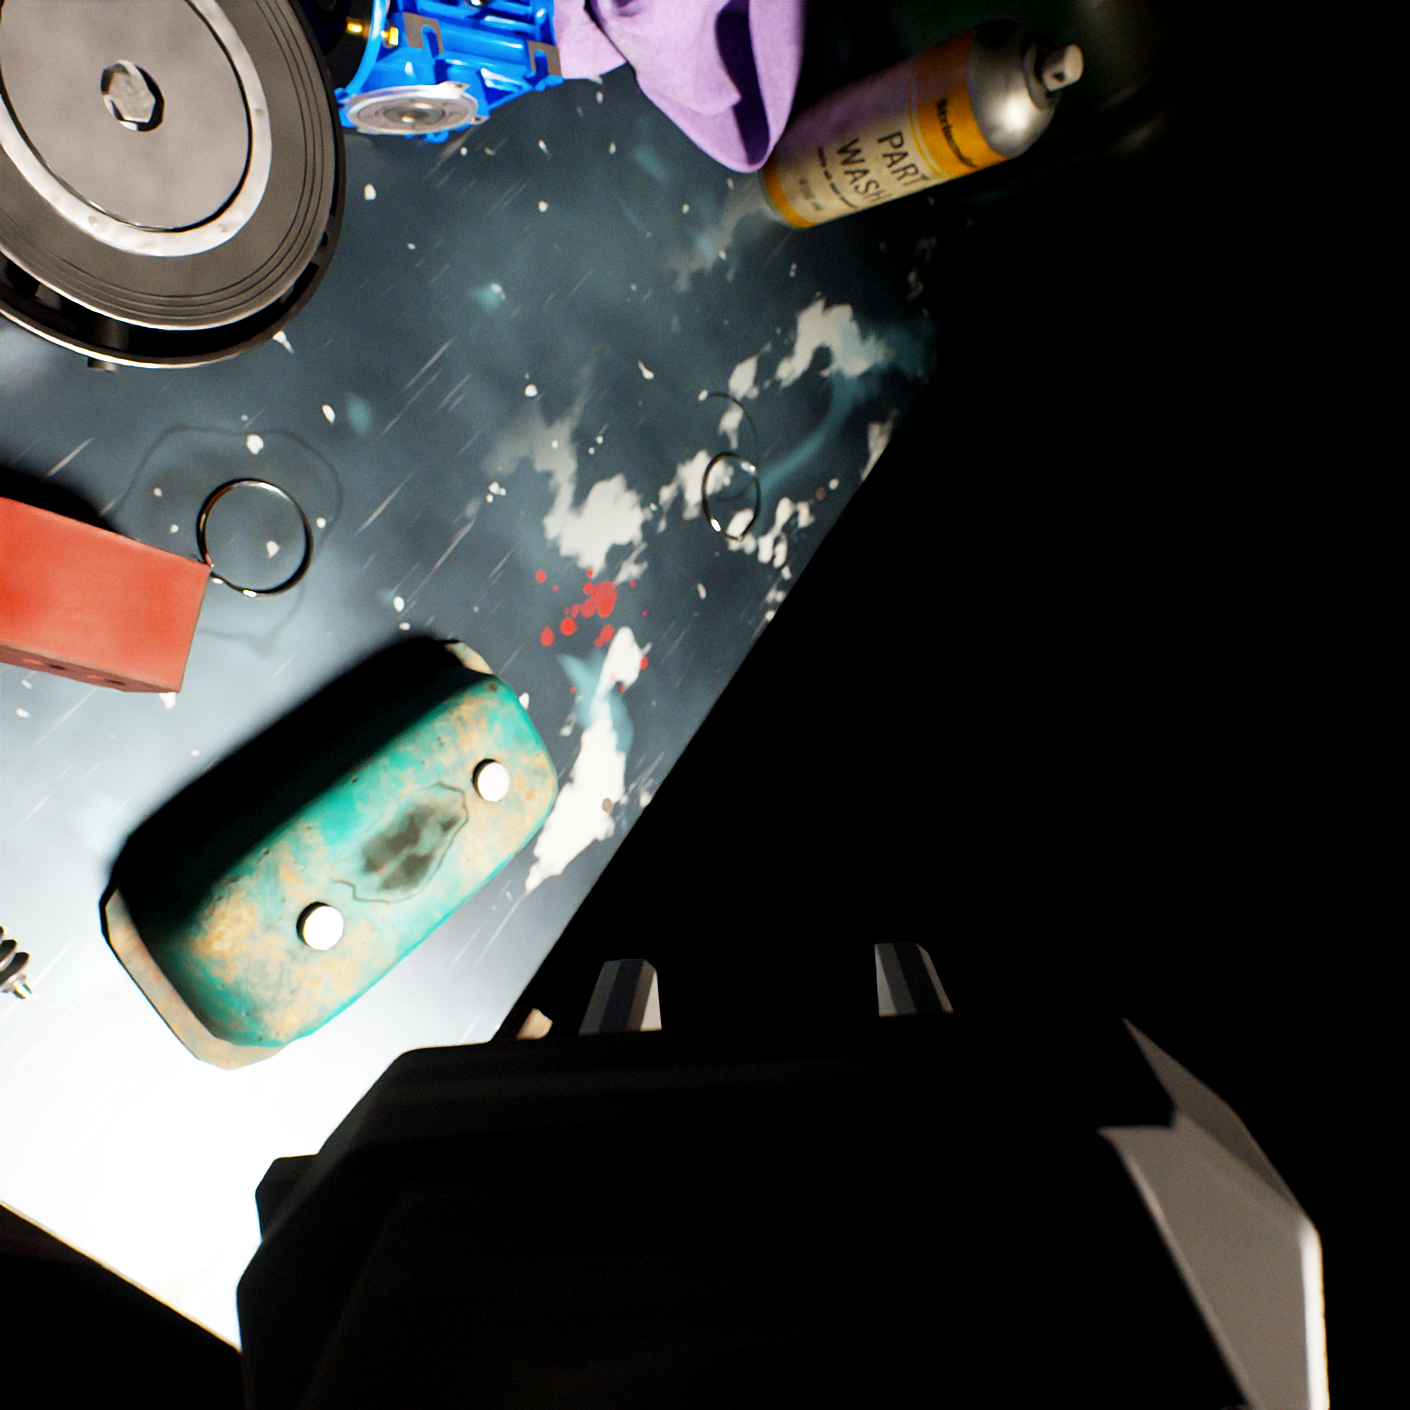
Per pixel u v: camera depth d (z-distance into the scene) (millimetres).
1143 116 796
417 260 641
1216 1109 164
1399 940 2719
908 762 2289
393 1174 151
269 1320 155
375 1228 152
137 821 553
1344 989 2696
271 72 488
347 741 593
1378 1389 3060
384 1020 633
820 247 846
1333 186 2526
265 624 589
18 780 523
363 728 600
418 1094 162
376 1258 138
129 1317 1389
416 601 641
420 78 565
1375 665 3750
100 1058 546
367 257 623
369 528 623
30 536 476
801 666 2088
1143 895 2509
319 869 556
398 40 526
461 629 659
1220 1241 149
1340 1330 3093
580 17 685
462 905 662
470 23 551
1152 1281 125
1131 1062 156
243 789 578
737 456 791
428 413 645
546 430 695
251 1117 590
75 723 536
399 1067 169
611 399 726
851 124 752
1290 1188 2727
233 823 562
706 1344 119
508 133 678
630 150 734
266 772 585
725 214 786
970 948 2425
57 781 532
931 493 2323
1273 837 2719
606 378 723
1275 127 2519
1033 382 2542
